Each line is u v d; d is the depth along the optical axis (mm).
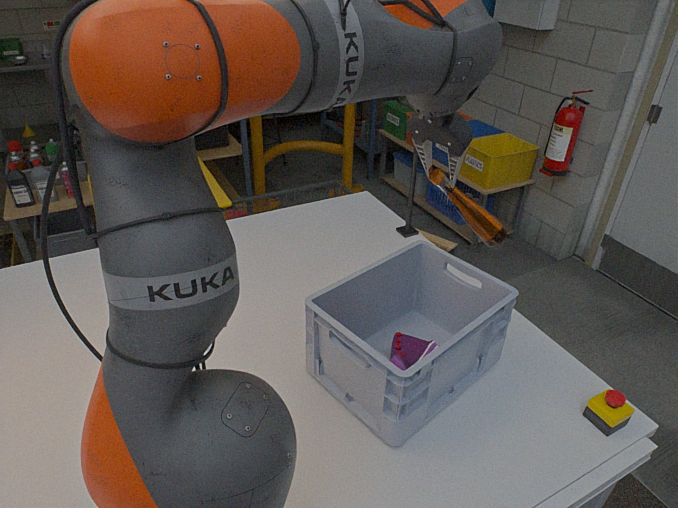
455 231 3343
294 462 593
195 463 499
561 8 2712
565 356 1231
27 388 1086
